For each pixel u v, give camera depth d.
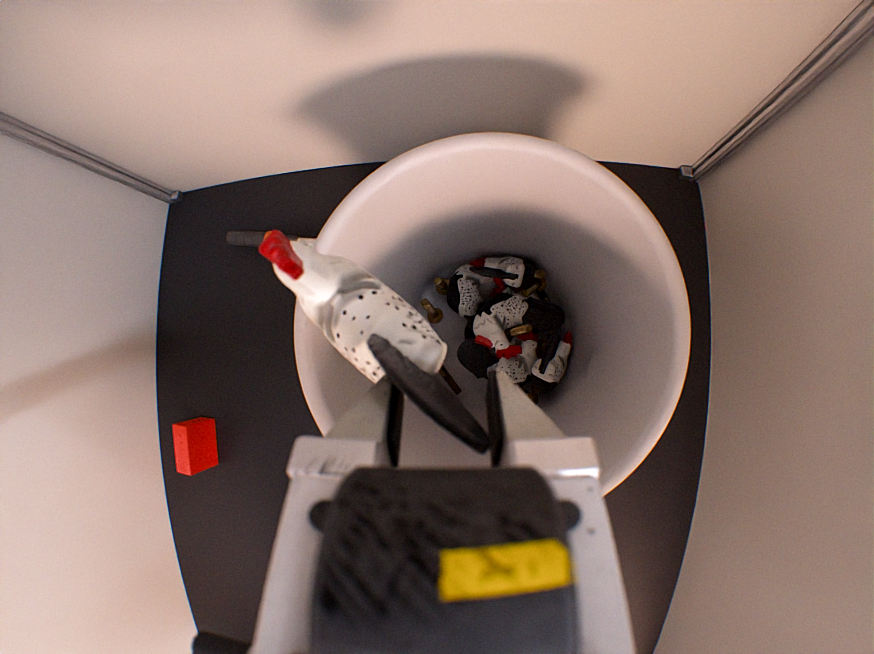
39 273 0.353
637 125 0.400
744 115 0.316
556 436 0.092
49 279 0.373
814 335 0.262
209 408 0.590
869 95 0.136
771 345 0.337
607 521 0.059
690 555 0.449
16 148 0.274
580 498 0.062
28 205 0.317
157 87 0.304
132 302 0.552
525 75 0.337
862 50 0.122
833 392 0.228
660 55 0.266
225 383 0.587
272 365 0.574
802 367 0.279
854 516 0.168
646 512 0.483
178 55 0.264
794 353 0.294
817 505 0.222
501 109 0.408
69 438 0.400
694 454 0.476
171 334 0.609
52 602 0.280
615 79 0.320
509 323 0.446
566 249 0.384
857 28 0.108
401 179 0.279
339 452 0.085
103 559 0.413
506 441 0.094
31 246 0.334
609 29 0.249
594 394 0.354
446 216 0.372
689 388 0.483
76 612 0.317
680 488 0.477
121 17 0.187
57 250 0.383
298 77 0.339
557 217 0.337
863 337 0.192
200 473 0.591
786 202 0.293
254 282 0.585
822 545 0.198
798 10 0.141
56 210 0.370
